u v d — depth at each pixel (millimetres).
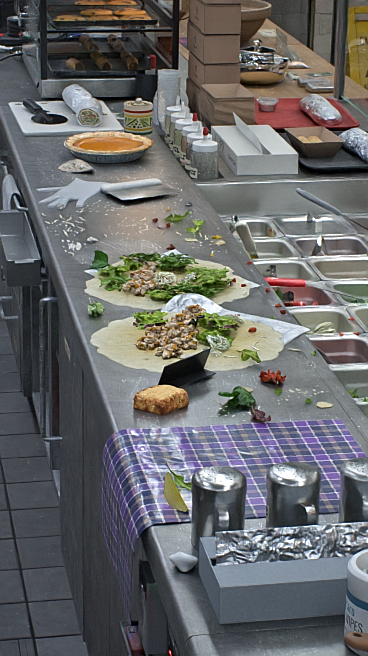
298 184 3960
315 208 3989
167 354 2801
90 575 3161
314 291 3482
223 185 3927
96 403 2698
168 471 2379
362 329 3226
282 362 2806
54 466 4085
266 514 2169
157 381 2713
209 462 2411
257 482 2350
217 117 4299
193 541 2154
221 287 3174
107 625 2932
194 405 2619
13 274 3508
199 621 1980
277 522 2150
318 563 2019
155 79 4652
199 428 2529
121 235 3500
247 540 2035
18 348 4674
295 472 2146
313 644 1935
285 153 4006
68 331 3338
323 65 5360
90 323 2974
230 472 2143
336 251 3822
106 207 3705
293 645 1932
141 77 4653
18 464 4408
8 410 4758
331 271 3660
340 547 2058
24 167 4032
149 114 4280
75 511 3359
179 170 4032
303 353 2849
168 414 2582
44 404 3532
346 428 2540
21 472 4361
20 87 4940
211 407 2612
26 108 4607
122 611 2723
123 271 3219
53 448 4068
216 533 2028
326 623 1981
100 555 2989
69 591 3759
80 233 3508
